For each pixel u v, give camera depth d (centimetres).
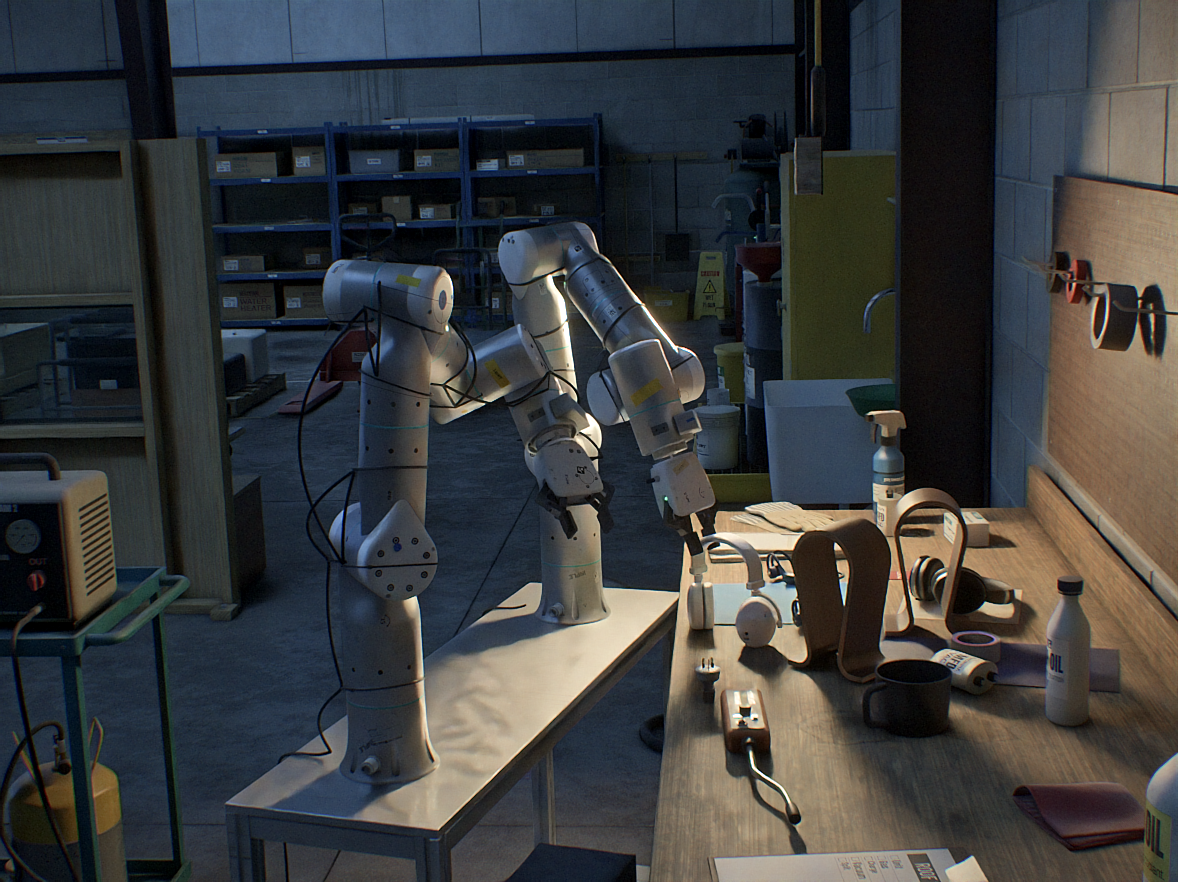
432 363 263.7
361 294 242.8
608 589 358.8
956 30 436.9
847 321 643.3
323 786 255.2
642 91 1522.9
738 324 1033.9
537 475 280.4
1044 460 374.6
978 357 453.4
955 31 437.0
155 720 514.1
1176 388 252.1
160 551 624.2
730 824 210.7
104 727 509.4
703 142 1527.6
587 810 435.5
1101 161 311.9
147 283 610.5
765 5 1515.1
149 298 612.4
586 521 332.5
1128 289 268.7
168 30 1546.3
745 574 327.0
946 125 442.0
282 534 749.9
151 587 353.7
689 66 1515.1
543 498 275.7
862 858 198.7
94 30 1570.2
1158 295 261.8
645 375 286.1
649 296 1502.4
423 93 1539.4
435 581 662.8
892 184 631.6
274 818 247.6
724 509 769.7
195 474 626.4
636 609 343.2
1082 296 318.8
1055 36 353.5
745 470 789.6
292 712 517.2
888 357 644.7
